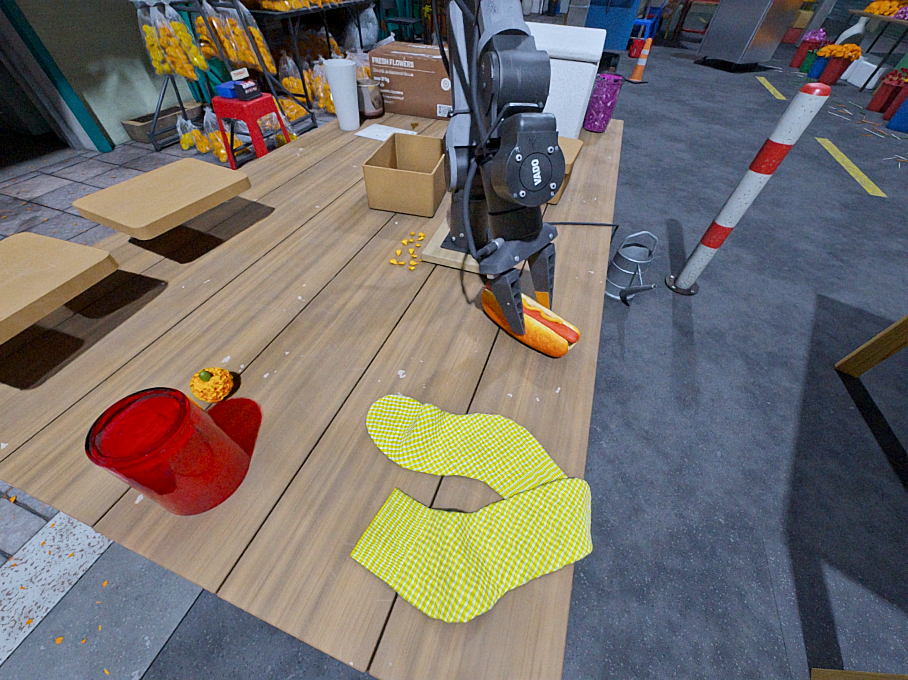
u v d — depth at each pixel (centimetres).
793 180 283.2
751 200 145.0
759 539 104.5
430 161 78.9
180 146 277.5
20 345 44.3
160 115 287.3
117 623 85.8
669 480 115.2
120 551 95.7
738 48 534.8
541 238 41.4
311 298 52.5
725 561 100.3
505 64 31.4
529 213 37.7
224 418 38.9
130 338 45.9
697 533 104.9
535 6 981.0
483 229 56.9
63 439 36.5
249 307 50.6
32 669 79.9
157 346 45.2
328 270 57.0
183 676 80.2
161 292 51.9
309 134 96.2
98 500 32.8
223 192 55.8
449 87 102.0
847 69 549.0
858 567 100.7
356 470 35.7
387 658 26.4
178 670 80.8
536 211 38.2
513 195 31.6
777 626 90.9
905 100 375.9
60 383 40.9
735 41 535.2
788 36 791.9
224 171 59.2
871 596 96.1
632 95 438.5
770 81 526.3
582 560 98.9
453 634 27.5
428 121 107.5
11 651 81.8
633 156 303.1
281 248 60.5
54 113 247.5
